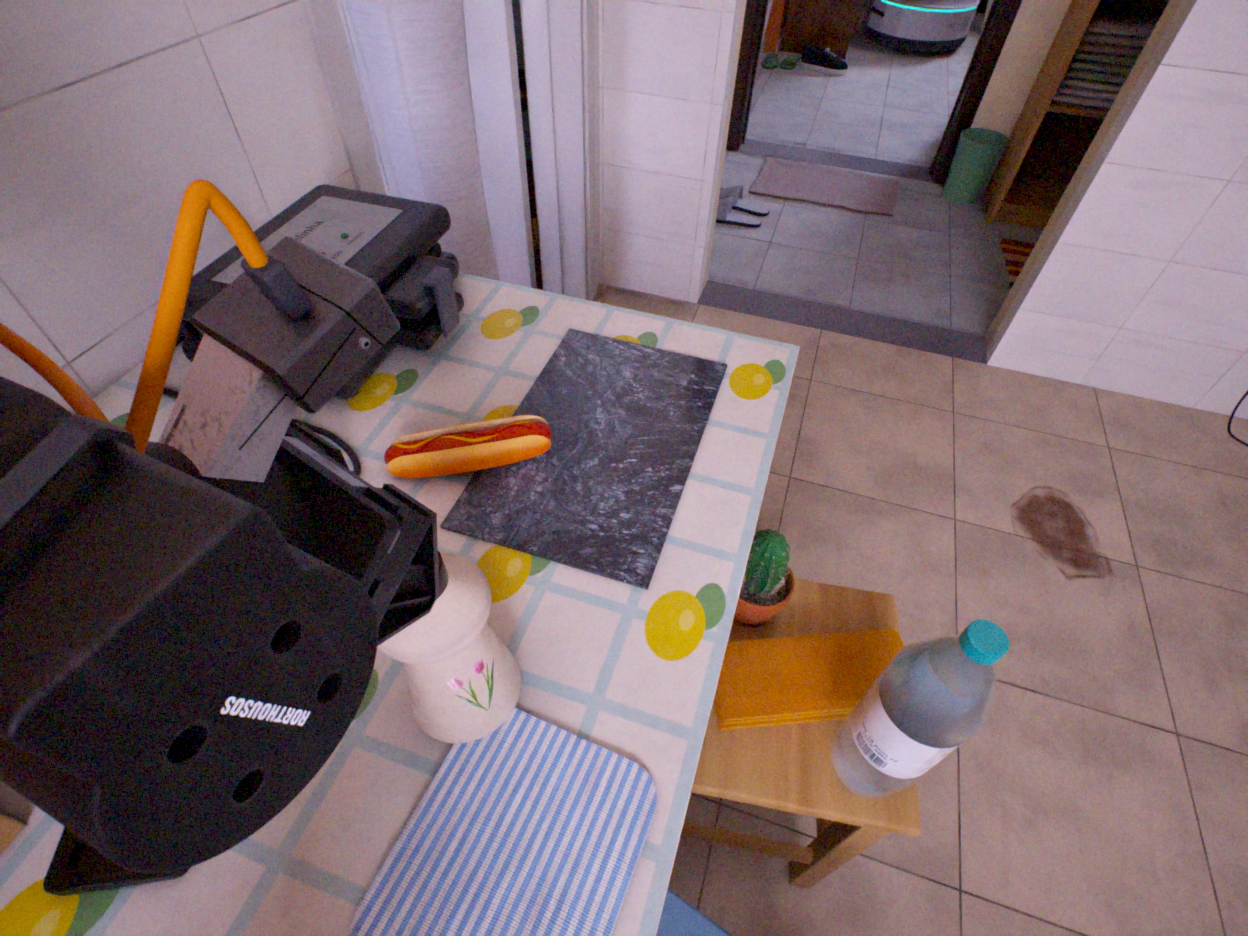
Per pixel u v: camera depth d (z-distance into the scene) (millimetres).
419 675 370
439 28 1055
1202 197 1476
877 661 769
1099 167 1504
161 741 106
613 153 1840
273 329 190
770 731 751
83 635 92
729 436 621
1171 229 1540
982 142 2576
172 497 110
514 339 712
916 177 2785
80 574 99
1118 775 1161
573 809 397
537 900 365
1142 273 1628
